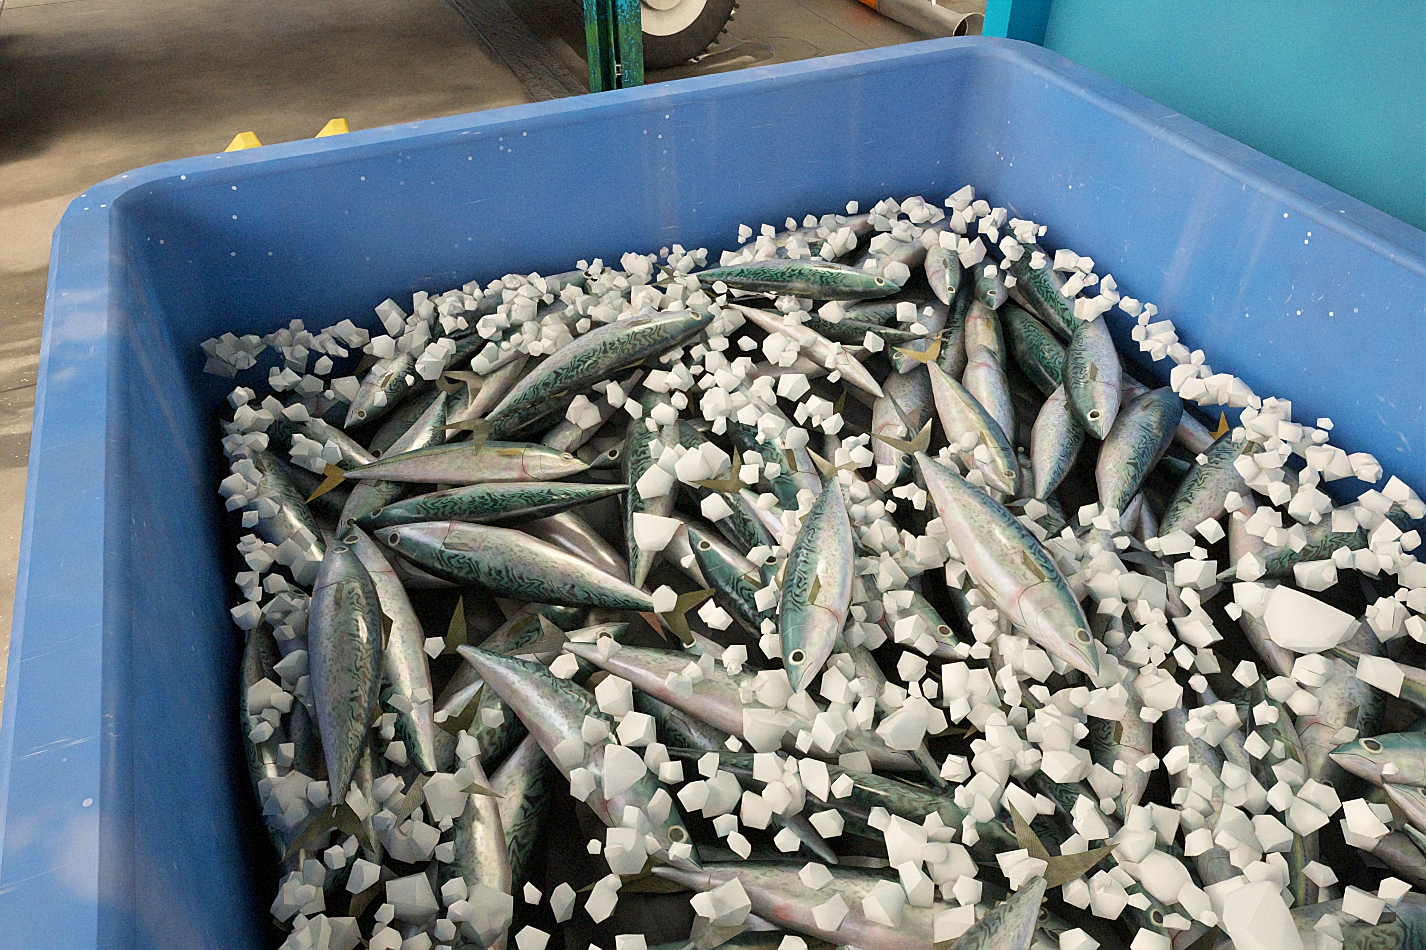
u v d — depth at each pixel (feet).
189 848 1.959
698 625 3.072
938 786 2.555
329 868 2.402
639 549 3.118
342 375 4.063
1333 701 2.617
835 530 2.832
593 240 4.206
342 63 12.750
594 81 11.740
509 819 2.429
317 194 3.657
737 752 2.521
